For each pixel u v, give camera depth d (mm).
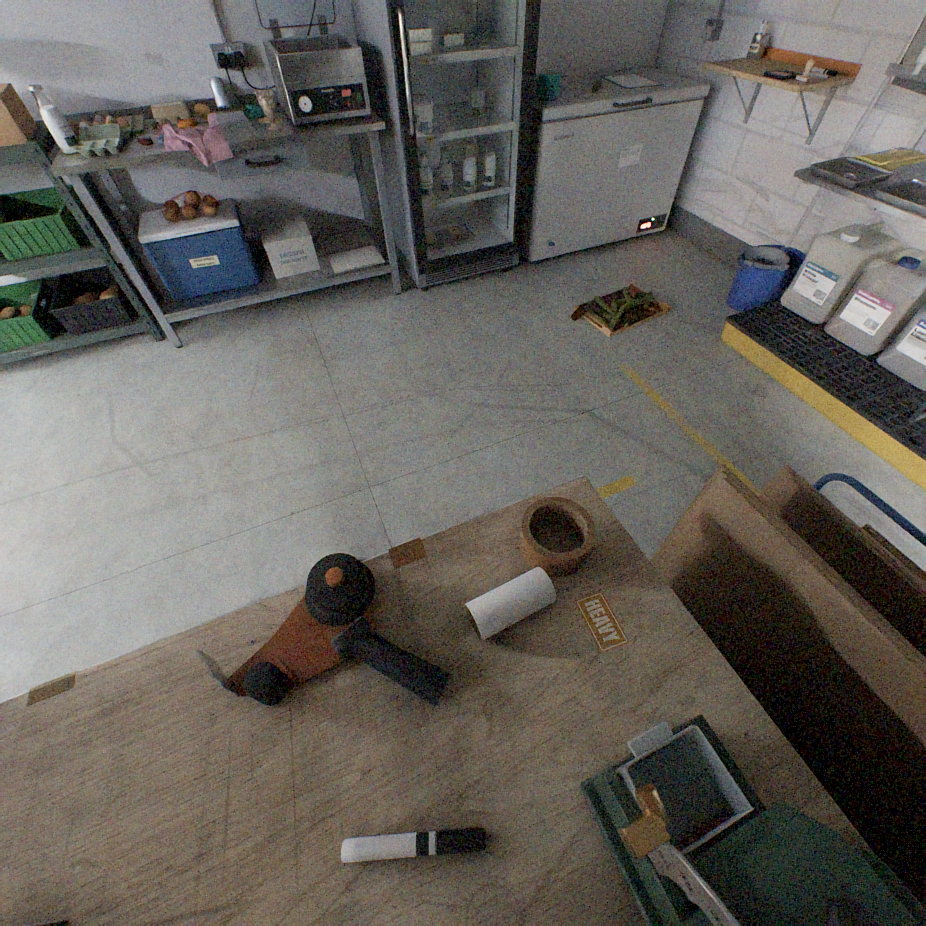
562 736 486
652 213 3012
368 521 1717
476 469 1871
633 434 1982
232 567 1604
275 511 1754
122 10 1922
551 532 648
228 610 1503
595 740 483
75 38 1923
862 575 698
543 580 551
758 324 2292
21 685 1364
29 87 1696
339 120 2099
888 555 671
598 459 1894
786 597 657
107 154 1839
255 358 2378
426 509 1748
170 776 469
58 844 436
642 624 561
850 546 703
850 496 1752
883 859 625
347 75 1962
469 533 649
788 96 2320
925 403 1735
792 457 1883
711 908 271
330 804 452
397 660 501
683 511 1722
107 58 1998
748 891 285
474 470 1868
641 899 390
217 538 1681
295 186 2629
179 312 2319
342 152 2605
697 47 2670
